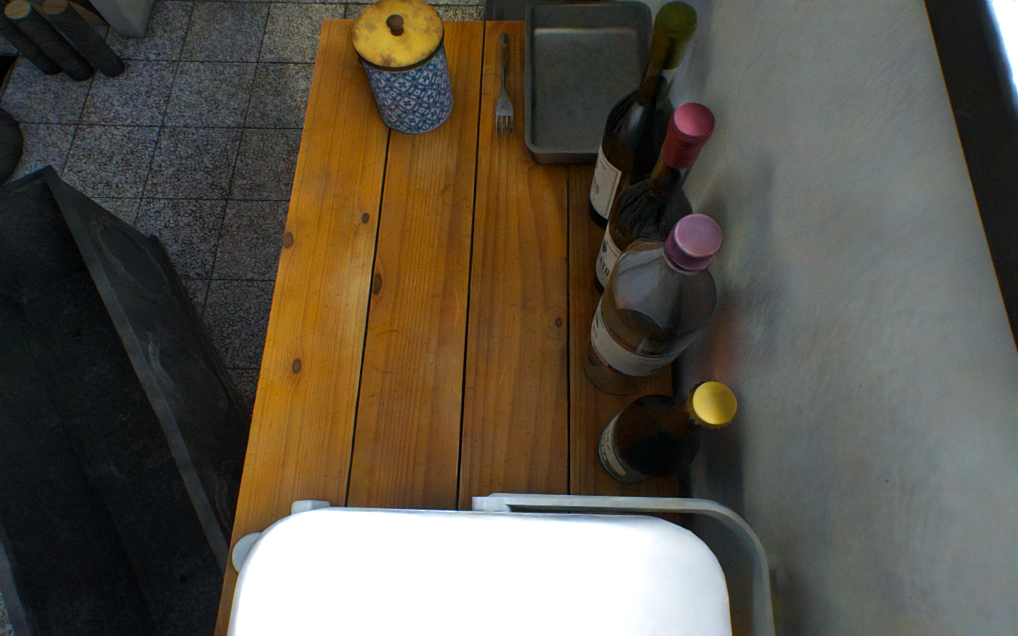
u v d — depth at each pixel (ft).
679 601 0.888
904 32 0.923
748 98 1.570
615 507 1.243
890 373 0.943
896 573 0.921
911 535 0.886
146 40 5.842
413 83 2.217
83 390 4.558
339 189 2.416
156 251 4.965
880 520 0.963
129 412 4.497
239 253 5.050
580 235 2.337
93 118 5.532
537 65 2.614
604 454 1.880
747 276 1.563
